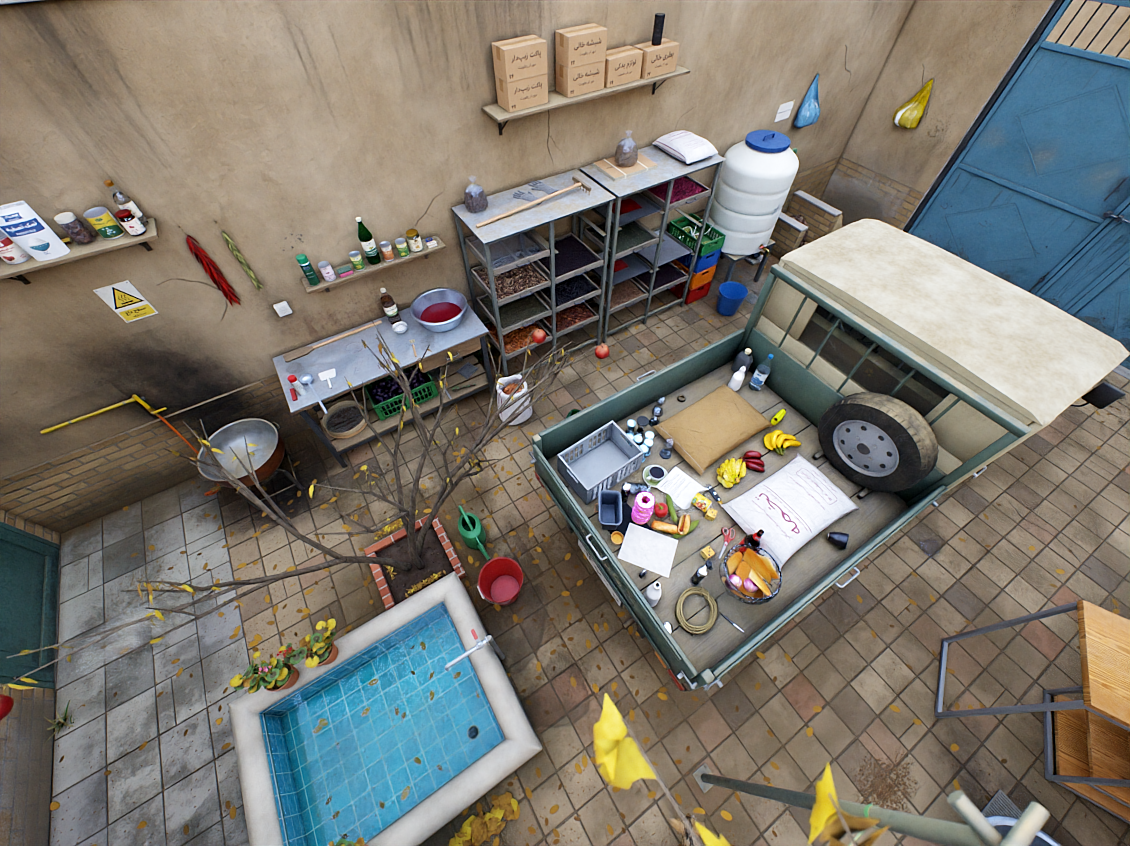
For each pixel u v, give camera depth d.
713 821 2.434
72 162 2.145
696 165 3.633
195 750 2.633
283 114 2.432
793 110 4.528
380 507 3.537
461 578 3.187
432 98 2.754
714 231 4.533
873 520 2.664
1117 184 3.873
